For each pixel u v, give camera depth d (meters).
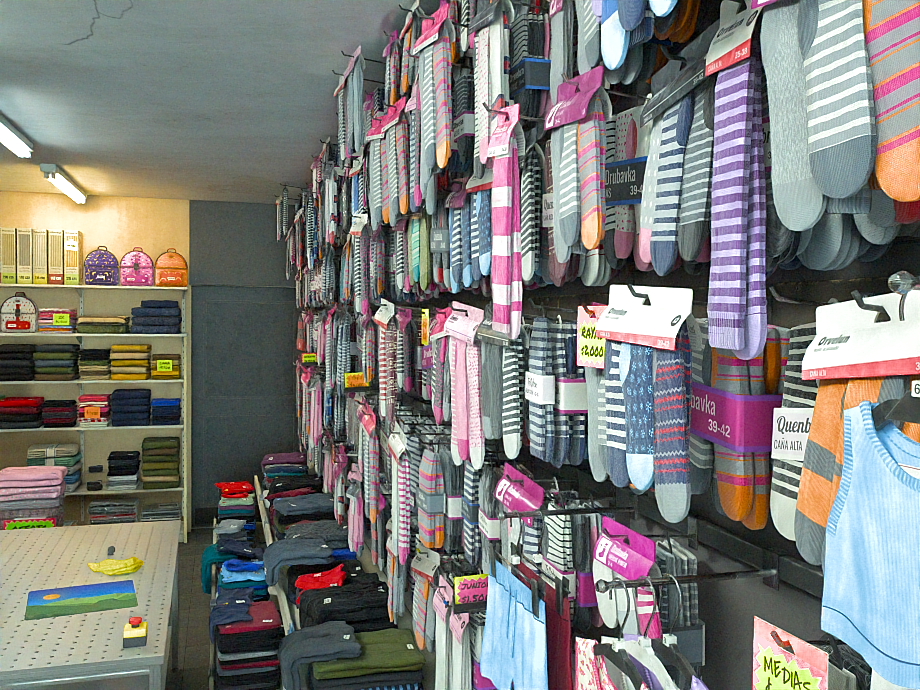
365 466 2.756
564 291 1.850
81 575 3.315
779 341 1.059
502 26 1.593
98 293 6.665
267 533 4.355
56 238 6.302
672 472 1.020
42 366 6.258
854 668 0.849
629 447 1.103
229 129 4.229
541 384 1.455
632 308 1.121
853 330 0.799
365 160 3.108
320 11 2.578
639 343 1.073
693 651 1.228
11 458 6.537
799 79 0.785
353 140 2.895
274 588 4.323
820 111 0.749
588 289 1.730
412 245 2.542
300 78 3.307
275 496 4.696
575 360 1.470
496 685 1.497
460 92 2.072
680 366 1.015
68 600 3.023
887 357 0.729
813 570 1.028
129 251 6.716
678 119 1.071
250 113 3.889
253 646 3.239
